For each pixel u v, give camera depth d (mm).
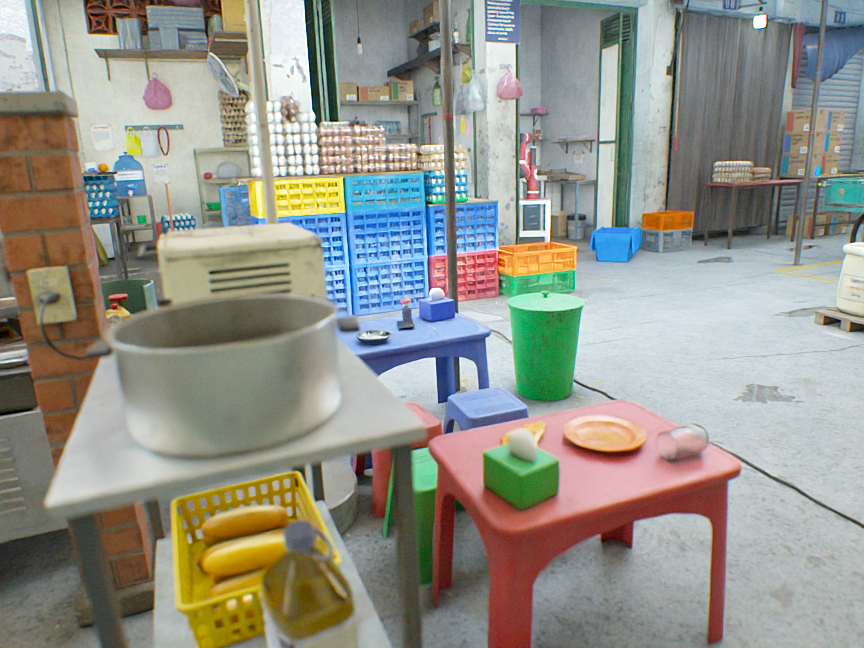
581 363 3218
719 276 5326
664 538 1723
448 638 1390
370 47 7586
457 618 1451
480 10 5730
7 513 1461
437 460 1335
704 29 6606
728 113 6997
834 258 6020
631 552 1669
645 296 4674
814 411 2513
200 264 1013
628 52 6757
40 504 1493
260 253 1049
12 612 1503
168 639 1095
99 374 1034
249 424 723
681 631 1378
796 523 1760
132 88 6642
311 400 775
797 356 3194
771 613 1417
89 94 6489
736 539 1702
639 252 6773
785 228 8329
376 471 1882
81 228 1278
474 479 1234
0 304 1790
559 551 1126
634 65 6734
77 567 1678
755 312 4090
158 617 1151
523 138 6778
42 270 1225
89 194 4358
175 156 6983
